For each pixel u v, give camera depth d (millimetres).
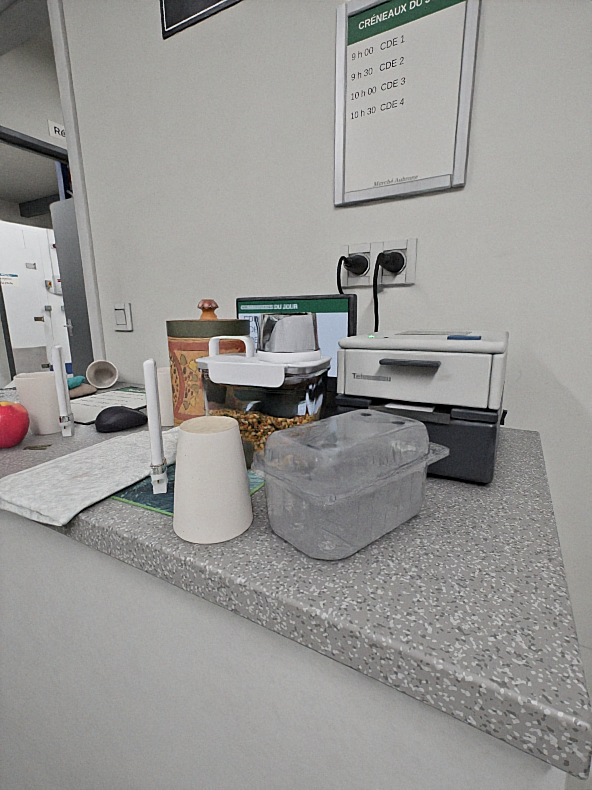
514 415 693
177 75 911
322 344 713
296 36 761
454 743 276
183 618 406
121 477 482
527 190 625
